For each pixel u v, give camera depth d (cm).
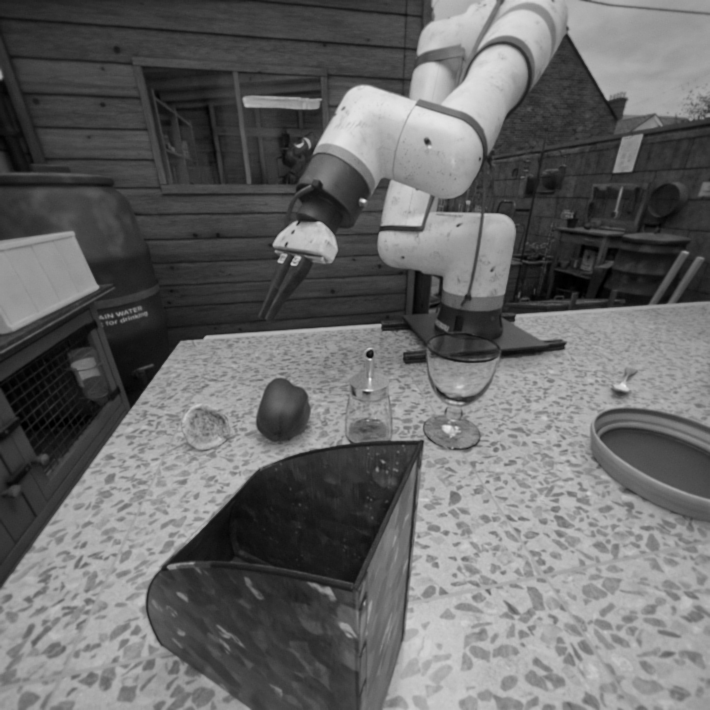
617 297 287.4
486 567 32.5
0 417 72.3
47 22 138.6
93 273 124.2
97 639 27.4
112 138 157.5
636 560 33.1
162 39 147.1
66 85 147.1
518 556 33.5
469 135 45.8
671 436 48.9
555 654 26.4
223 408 56.7
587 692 24.4
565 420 53.3
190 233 180.1
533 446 47.9
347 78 166.3
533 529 36.1
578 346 78.9
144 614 29.0
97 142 157.0
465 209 596.6
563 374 66.8
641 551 33.9
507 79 53.3
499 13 64.0
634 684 24.7
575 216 358.2
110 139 157.5
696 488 40.4
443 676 25.2
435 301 391.0
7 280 74.3
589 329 88.6
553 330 88.0
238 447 48.0
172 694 24.3
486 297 72.1
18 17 136.1
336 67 163.3
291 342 81.7
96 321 110.9
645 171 311.0
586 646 26.8
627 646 26.8
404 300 220.9
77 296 94.6
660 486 37.3
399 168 49.8
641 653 26.4
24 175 110.6
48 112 149.5
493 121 49.2
